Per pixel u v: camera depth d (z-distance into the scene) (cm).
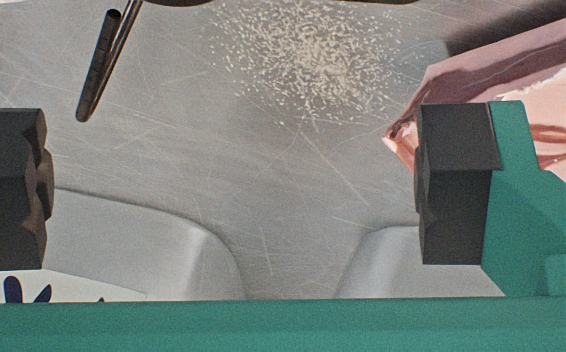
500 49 36.1
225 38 40.5
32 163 17.9
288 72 40.8
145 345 13.8
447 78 37.0
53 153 48.1
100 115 45.5
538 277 17.2
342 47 39.3
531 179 17.1
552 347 13.8
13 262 18.4
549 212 16.6
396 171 43.0
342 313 14.2
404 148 37.2
